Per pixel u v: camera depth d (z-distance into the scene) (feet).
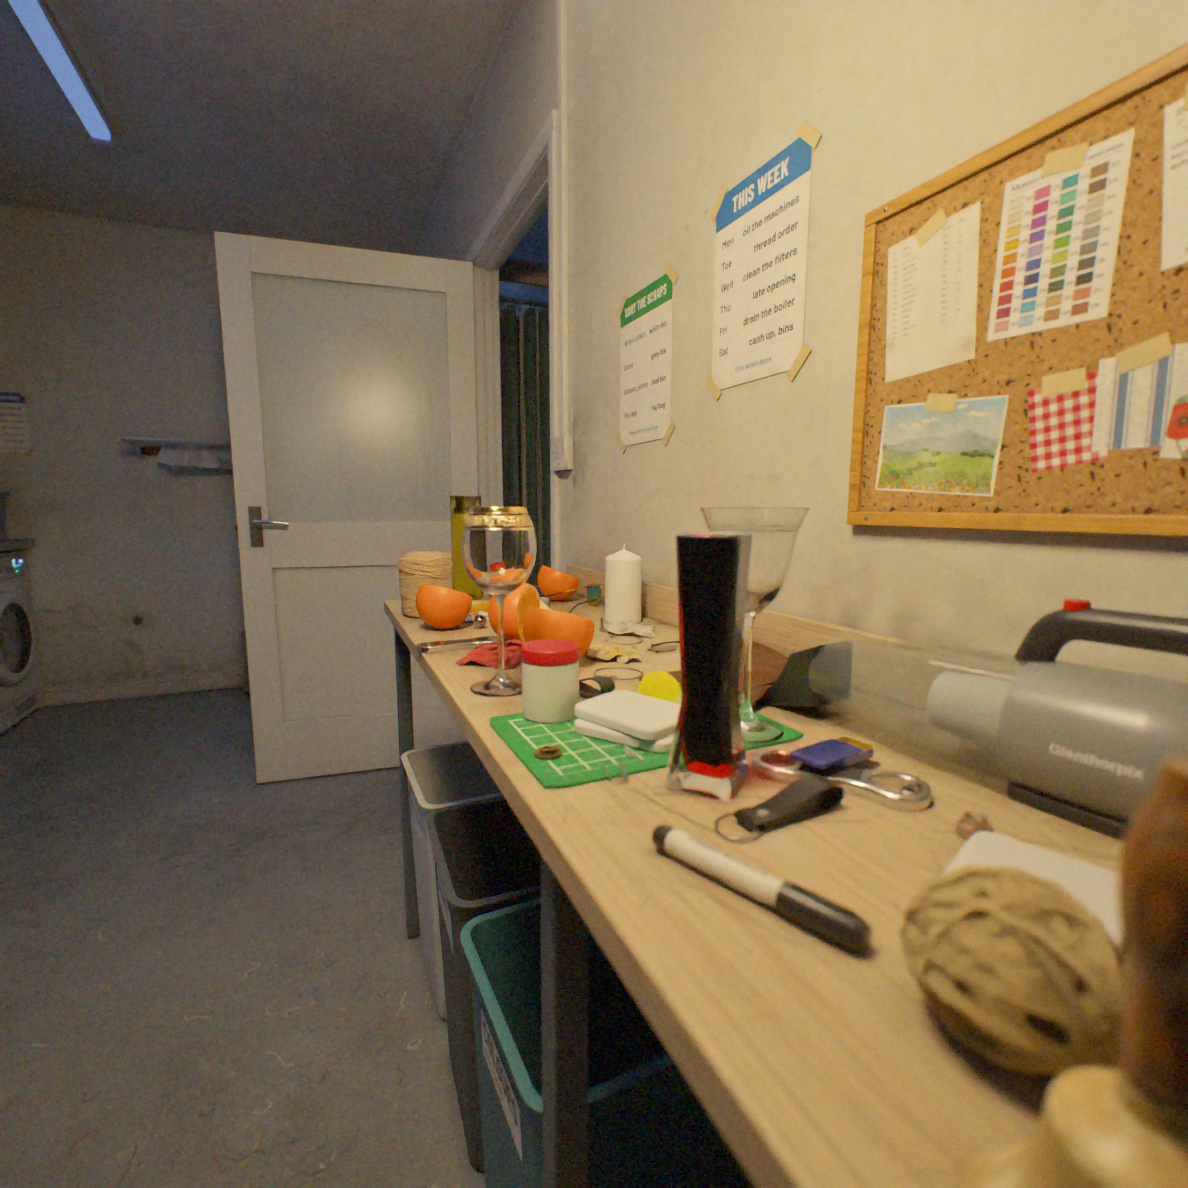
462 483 8.115
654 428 3.927
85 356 10.530
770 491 2.967
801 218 2.675
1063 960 0.734
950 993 0.783
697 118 3.336
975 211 1.957
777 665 2.522
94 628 11.076
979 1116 0.737
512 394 9.197
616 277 4.304
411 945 4.996
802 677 2.102
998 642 2.000
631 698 2.067
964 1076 0.788
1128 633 1.361
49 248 10.164
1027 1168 0.586
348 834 6.683
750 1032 0.854
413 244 11.359
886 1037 0.846
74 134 8.021
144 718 10.325
